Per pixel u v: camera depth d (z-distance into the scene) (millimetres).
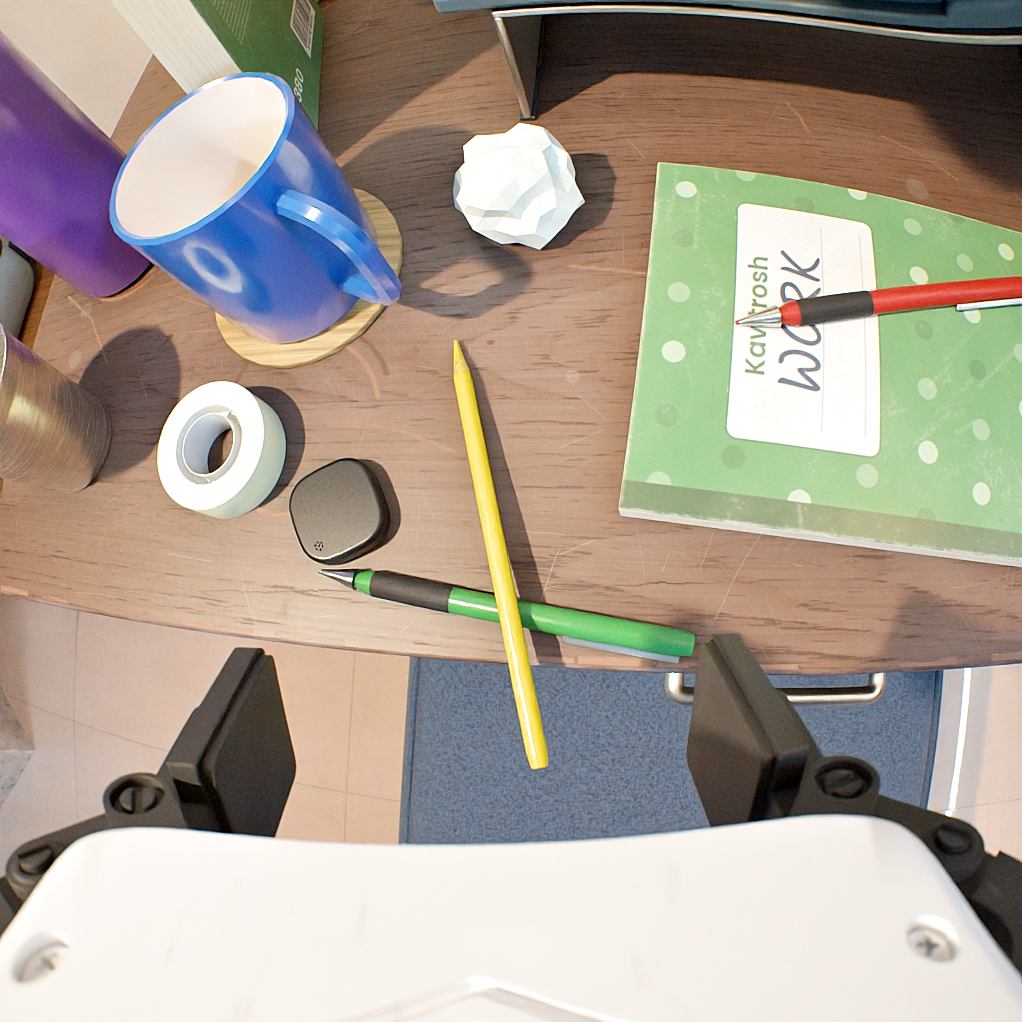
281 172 211
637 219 281
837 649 230
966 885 70
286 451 291
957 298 226
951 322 232
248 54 248
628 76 300
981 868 72
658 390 252
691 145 284
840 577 235
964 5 180
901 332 236
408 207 306
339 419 289
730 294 254
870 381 235
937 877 52
